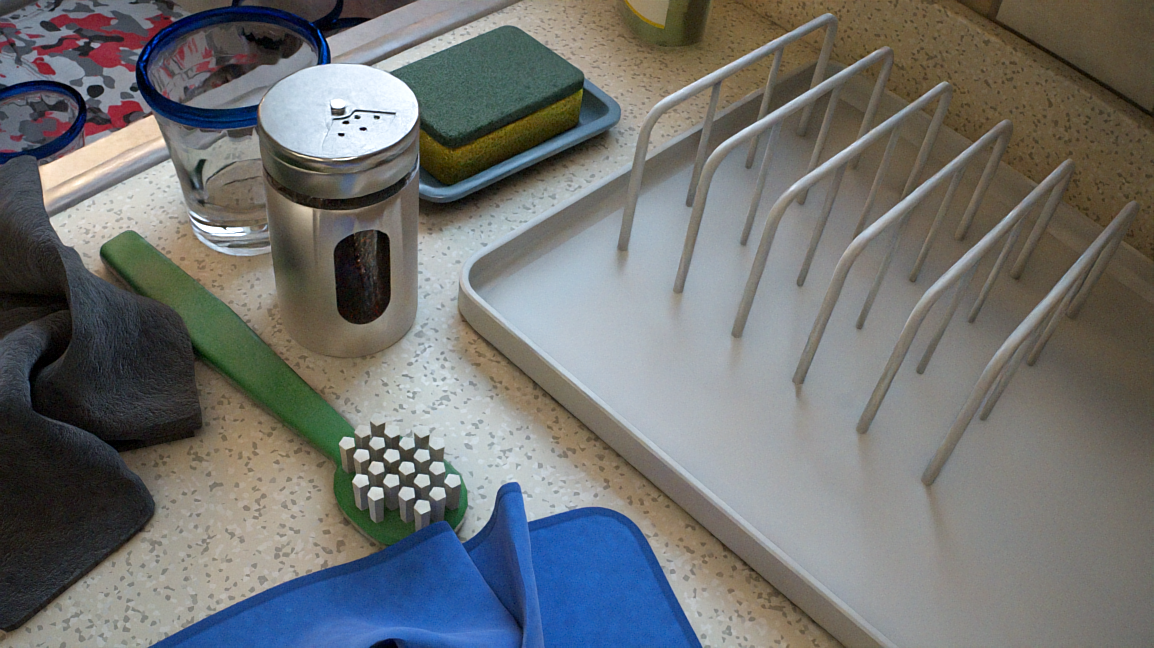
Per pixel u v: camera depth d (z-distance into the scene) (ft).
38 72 2.780
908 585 1.350
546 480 1.429
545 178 1.842
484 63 1.851
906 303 1.703
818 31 2.191
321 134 1.297
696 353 1.585
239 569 1.291
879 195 1.882
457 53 1.865
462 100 1.773
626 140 1.936
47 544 1.264
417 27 2.097
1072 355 1.663
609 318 1.615
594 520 1.390
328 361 1.527
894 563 1.371
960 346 1.650
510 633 1.182
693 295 1.665
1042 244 1.843
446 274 1.666
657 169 1.837
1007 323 1.697
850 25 2.125
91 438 1.277
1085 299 1.688
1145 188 1.812
